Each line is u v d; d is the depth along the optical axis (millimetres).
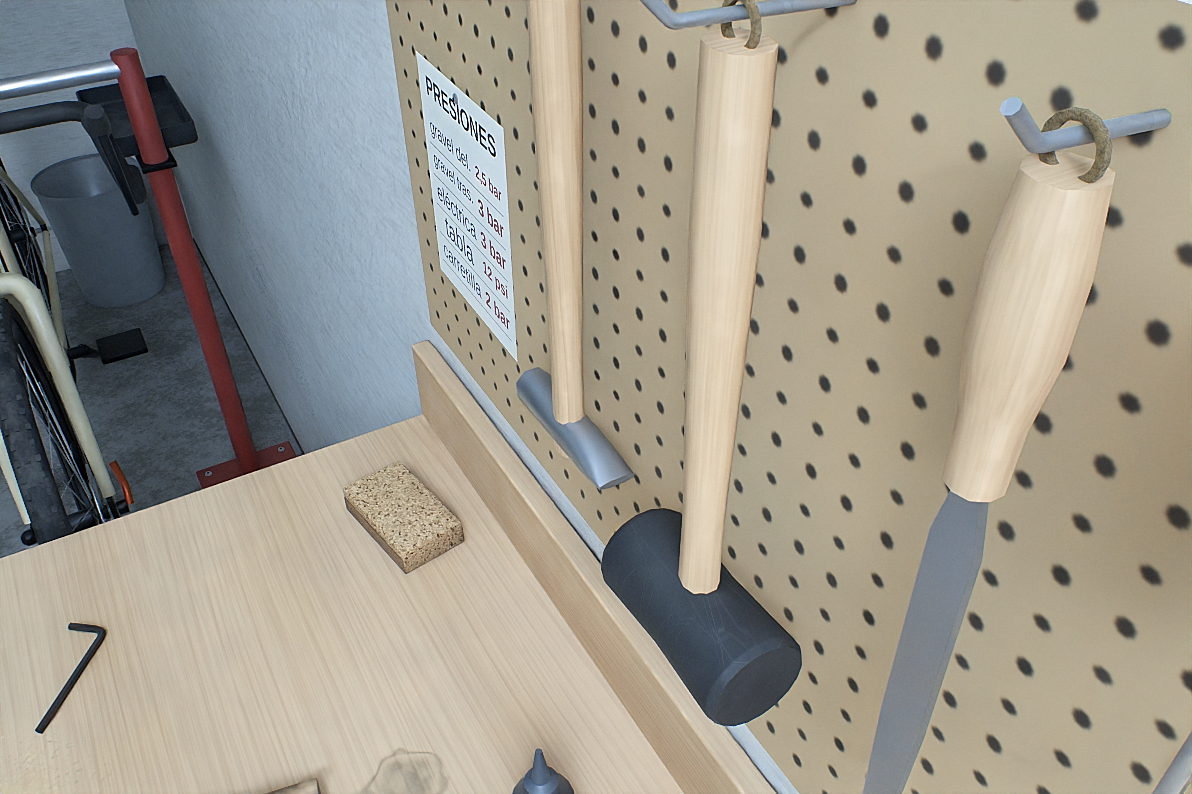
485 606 871
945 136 327
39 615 871
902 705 390
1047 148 240
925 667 369
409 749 764
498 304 767
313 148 1245
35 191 2730
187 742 771
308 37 1090
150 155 1793
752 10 318
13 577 906
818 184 391
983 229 326
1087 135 246
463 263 811
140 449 2423
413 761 756
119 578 903
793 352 443
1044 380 279
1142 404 294
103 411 2540
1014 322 267
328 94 1093
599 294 602
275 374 2411
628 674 753
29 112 1345
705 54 331
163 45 2286
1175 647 311
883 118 349
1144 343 287
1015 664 379
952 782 440
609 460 586
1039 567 352
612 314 595
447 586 889
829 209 390
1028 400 282
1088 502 324
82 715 792
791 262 423
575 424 604
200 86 1963
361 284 1251
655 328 552
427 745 766
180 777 748
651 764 751
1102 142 241
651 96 479
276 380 2433
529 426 797
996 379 280
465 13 645
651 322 554
